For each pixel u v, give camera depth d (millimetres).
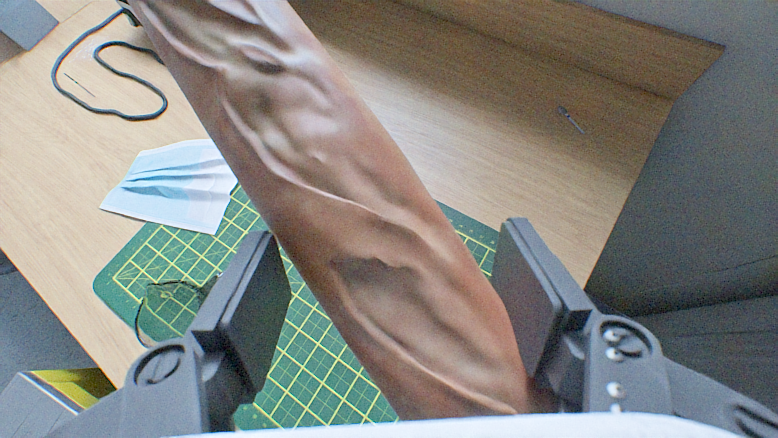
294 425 289
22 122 494
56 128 481
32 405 393
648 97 397
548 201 355
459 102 423
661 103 391
